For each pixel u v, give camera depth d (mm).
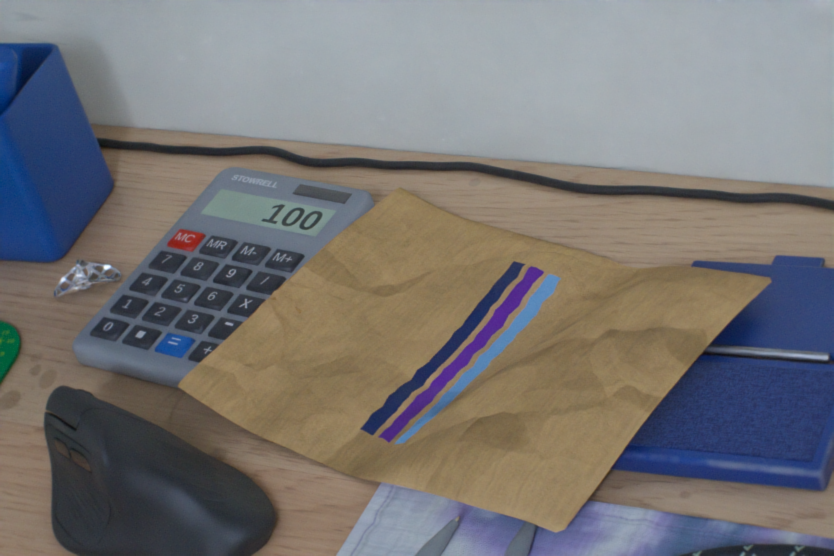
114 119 1300
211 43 1221
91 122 1311
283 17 1183
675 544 925
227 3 1194
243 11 1193
